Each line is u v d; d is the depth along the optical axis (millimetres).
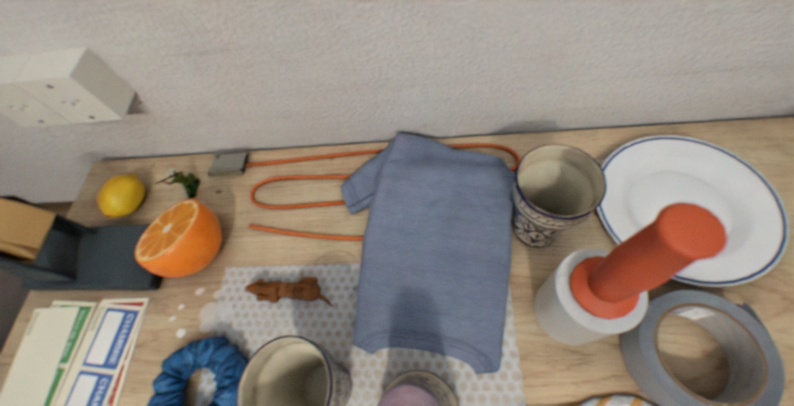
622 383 361
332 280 456
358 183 499
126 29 391
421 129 530
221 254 497
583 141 493
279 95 476
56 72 399
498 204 452
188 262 429
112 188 515
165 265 420
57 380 448
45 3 367
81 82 406
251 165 556
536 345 388
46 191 755
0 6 371
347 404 389
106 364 447
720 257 387
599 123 505
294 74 442
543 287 372
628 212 428
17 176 700
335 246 477
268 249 490
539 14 360
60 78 396
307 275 464
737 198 416
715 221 190
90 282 483
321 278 459
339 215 497
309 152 555
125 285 473
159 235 445
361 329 409
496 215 448
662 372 323
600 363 372
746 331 328
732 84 433
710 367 356
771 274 385
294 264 474
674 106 470
